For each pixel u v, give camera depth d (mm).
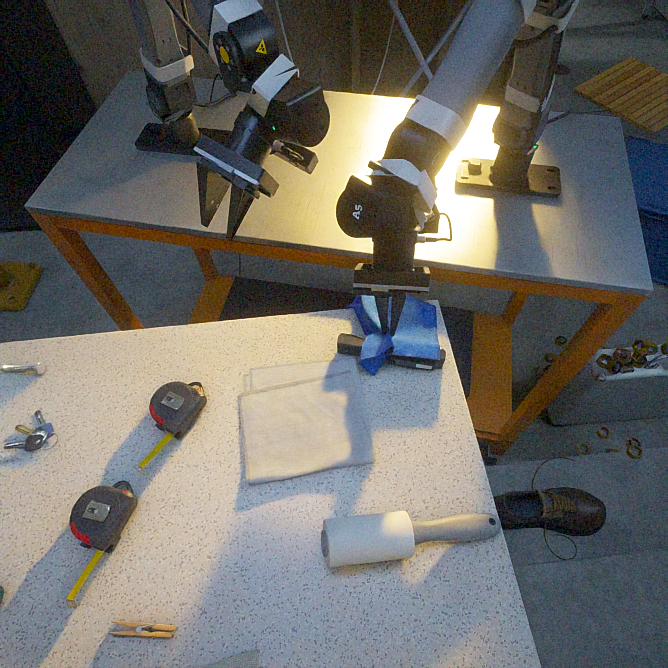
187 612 551
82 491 626
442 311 1473
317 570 571
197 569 574
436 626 540
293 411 676
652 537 1250
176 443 658
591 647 980
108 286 1080
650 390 1386
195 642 535
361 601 554
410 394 693
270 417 672
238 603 555
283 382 704
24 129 1706
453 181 879
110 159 925
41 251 2058
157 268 1999
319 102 571
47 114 1755
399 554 541
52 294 1932
